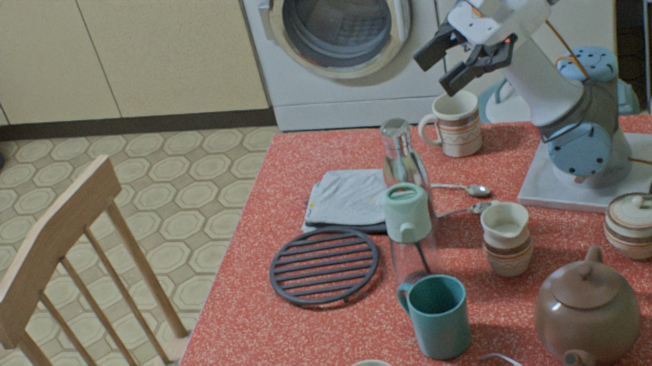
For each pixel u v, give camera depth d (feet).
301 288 5.043
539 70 4.456
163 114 10.917
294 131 10.850
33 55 10.762
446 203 5.357
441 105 5.706
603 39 9.142
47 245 5.312
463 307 4.320
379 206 5.383
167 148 11.111
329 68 9.994
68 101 11.077
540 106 4.538
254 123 11.062
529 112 6.673
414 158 4.820
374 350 4.589
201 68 10.414
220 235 9.607
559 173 5.195
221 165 10.602
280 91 10.476
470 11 4.065
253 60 10.215
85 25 10.373
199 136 11.177
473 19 4.017
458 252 5.017
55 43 10.597
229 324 4.936
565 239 4.931
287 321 4.867
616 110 4.959
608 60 4.825
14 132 11.896
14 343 4.910
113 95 10.909
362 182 5.595
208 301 5.110
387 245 5.176
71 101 11.068
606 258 4.763
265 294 5.062
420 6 9.501
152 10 10.077
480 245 5.026
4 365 8.728
